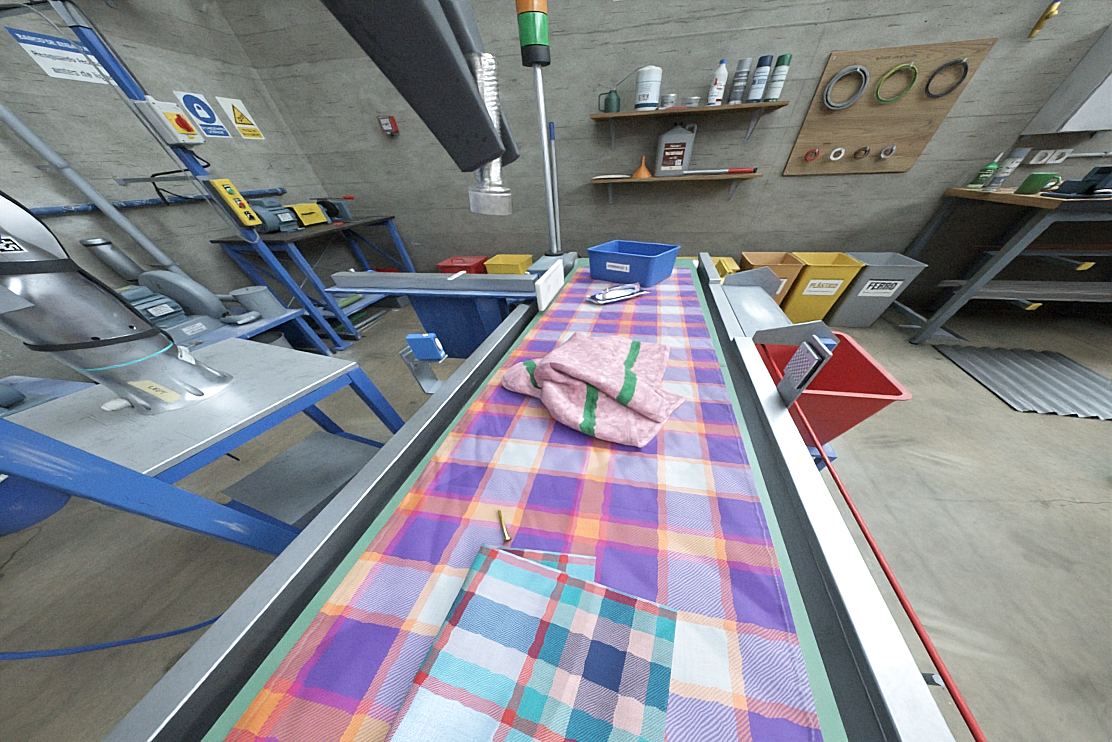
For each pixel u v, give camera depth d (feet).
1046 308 7.248
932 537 3.180
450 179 7.262
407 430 1.337
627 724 0.636
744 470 1.142
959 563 2.973
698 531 0.964
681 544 0.933
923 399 4.916
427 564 0.913
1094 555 2.987
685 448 1.240
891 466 3.906
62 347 1.560
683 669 0.706
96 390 2.157
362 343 7.235
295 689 0.701
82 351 1.609
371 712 0.668
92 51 3.597
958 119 5.235
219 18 5.713
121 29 4.722
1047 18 4.270
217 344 2.681
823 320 7.228
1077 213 4.364
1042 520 3.281
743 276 2.737
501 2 5.090
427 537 0.980
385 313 8.659
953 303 5.556
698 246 7.482
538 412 1.452
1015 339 6.305
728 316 2.263
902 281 6.059
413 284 2.658
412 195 7.685
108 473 1.101
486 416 1.441
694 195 6.698
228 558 3.269
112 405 1.827
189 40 5.397
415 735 0.615
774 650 0.726
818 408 2.400
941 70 4.840
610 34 5.158
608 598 0.821
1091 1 4.221
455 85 0.319
